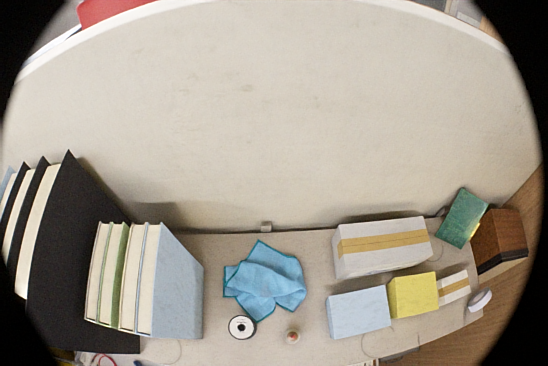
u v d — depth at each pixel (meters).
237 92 0.266
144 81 0.238
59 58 0.179
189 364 0.385
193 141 0.327
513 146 0.325
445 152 0.354
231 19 0.191
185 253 0.399
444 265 0.471
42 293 0.185
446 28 0.175
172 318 0.303
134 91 0.247
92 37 0.175
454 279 0.408
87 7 0.252
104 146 0.317
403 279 0.420
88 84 0.223
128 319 0.243
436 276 0.459
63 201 0.264
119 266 0.289
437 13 0.200
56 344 0.174
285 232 0.546
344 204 0.487
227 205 0.473
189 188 0.421
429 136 0.323
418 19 0.175
